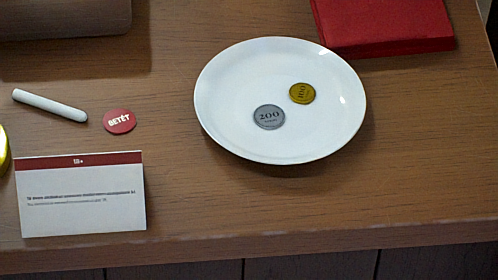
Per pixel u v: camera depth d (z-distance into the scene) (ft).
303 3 3.898
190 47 3.765
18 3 3.633
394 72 3.718
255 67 3.679
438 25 3.757
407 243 3.431
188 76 3.689
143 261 3.375
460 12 3.888
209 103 3.568
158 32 3.803
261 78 3.662
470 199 3.419
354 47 3.720
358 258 3.673
